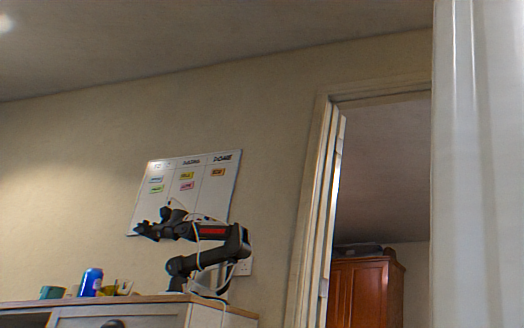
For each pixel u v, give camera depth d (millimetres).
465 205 177
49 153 2425
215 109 2394
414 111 3170
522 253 164
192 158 2241
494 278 162
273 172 2140
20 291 1995
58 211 2205
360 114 3162
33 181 2335
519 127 190
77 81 2597
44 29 2200
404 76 2293
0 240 2162
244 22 2308
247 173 2157
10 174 2386
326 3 2248
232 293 1864
